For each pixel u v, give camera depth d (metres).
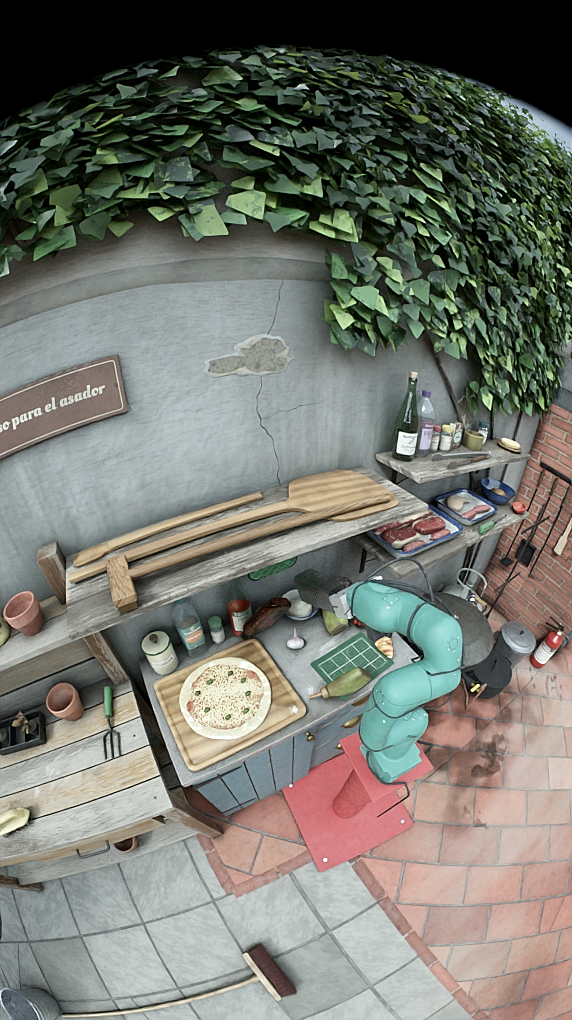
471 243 0.585
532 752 1.574
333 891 1.191
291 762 1.260
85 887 1.118
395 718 0.567
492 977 0.661
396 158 0.297
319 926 1.062
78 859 1.077
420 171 0.345
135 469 0.760
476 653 1.345
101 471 0.715
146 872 1.236
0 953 0.627
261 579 1.234
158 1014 0.633
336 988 0.800
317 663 1.139
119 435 0.684
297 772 1.422
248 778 1.147
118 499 0.785
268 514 0.862
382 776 0.841
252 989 0.808
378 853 1.313
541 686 1.892
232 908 1.135
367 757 0.834
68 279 0.379
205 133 0.195
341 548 1.346
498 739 1.676
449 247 0.574
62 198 0.186
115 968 0.803
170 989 0.768
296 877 1.254
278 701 1.020
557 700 1.795
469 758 1.622
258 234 0.474
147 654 1.030
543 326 0.930
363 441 1.050
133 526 0.855
